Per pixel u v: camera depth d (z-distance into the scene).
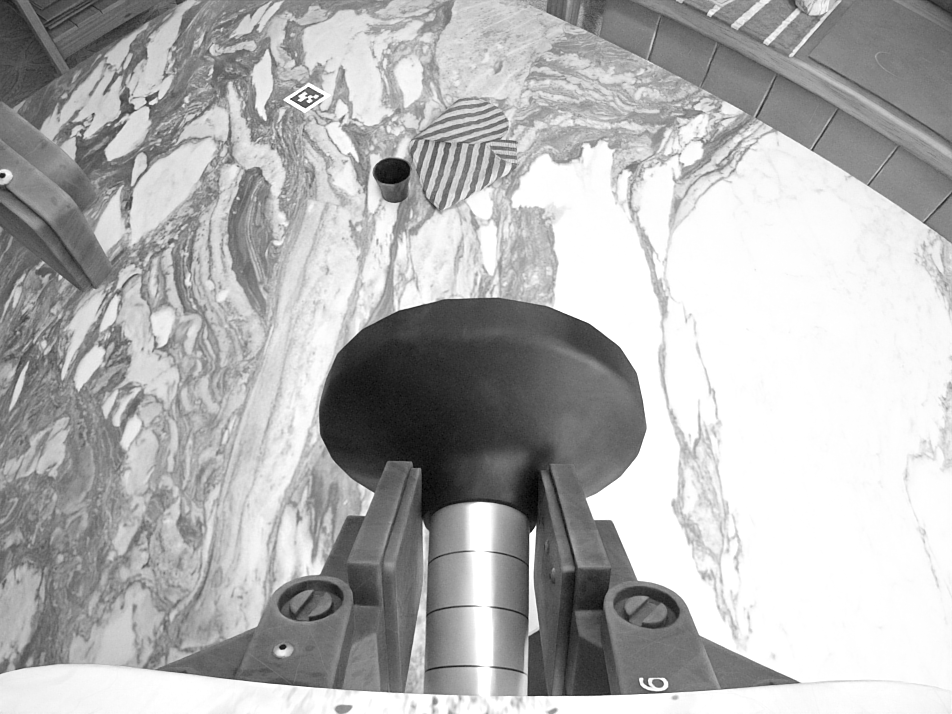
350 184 0.592
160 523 0.424
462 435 0.112
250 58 0.704
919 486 0.440
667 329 0.512
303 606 0.073
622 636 0.066
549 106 0.655
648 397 0.480
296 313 0.516
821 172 0.617
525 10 0.759
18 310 0.517
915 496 0.436
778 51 0.607
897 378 0.490
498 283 0.533
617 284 0.534
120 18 2.034
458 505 0.110
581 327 0.110
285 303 0.521
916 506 0.432
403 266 0.541
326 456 0.453
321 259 0.545
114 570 0.404
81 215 0.075
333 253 0.548
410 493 0.103
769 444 0.460
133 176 0.602
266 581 0.406
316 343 0.501
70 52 1.955
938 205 0.603
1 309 0.517
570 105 0.657
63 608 0.388
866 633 0.385
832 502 0.436
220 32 0.738
